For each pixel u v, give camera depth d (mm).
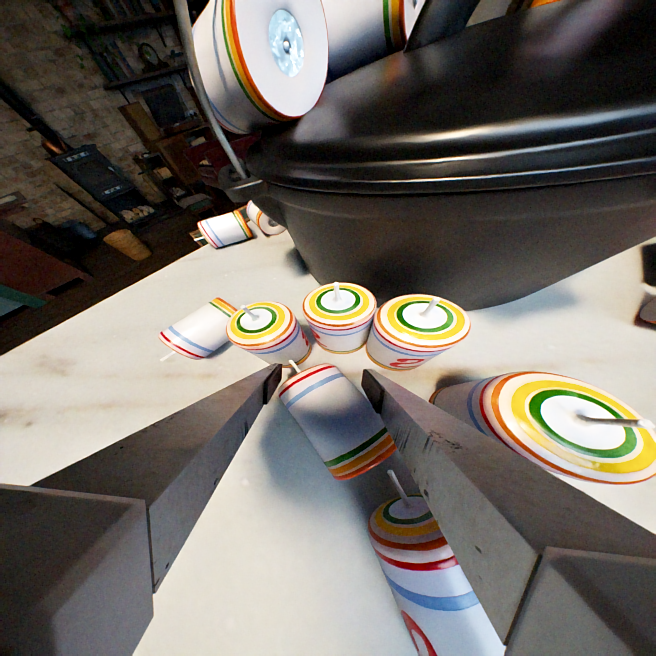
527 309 137
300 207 92
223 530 97
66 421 151
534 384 64
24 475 132
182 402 142
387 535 67
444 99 57
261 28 64
